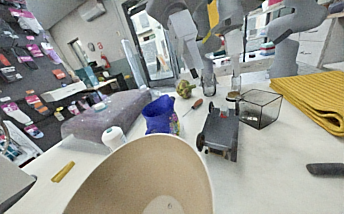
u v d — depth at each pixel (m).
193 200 0.173
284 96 0.381
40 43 1.529
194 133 0.347
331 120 0.251
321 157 0.208
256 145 0.261
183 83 0.544
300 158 0.215
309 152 0.220
